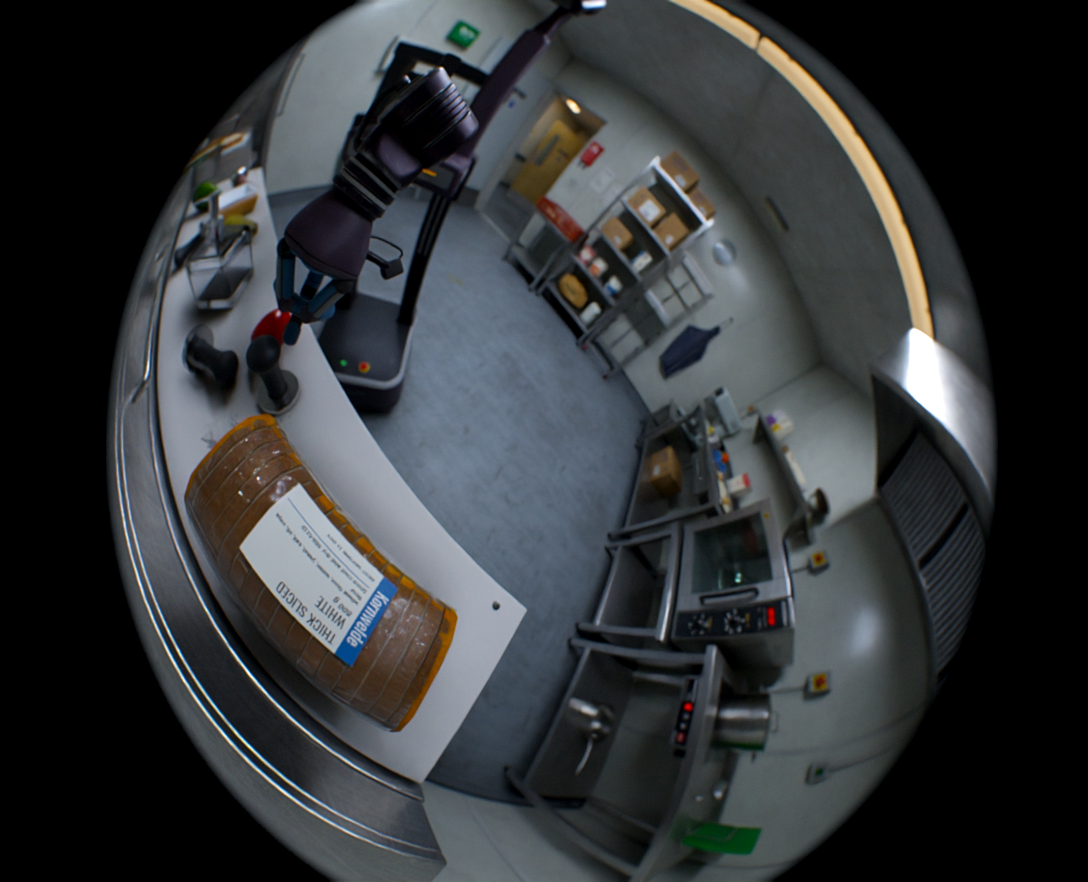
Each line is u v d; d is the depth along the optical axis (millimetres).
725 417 2138
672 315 2333
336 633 81
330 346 684
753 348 2006
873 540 486
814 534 890
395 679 94
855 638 326
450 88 57
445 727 155
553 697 973
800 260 1048
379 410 952
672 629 879
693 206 1309
